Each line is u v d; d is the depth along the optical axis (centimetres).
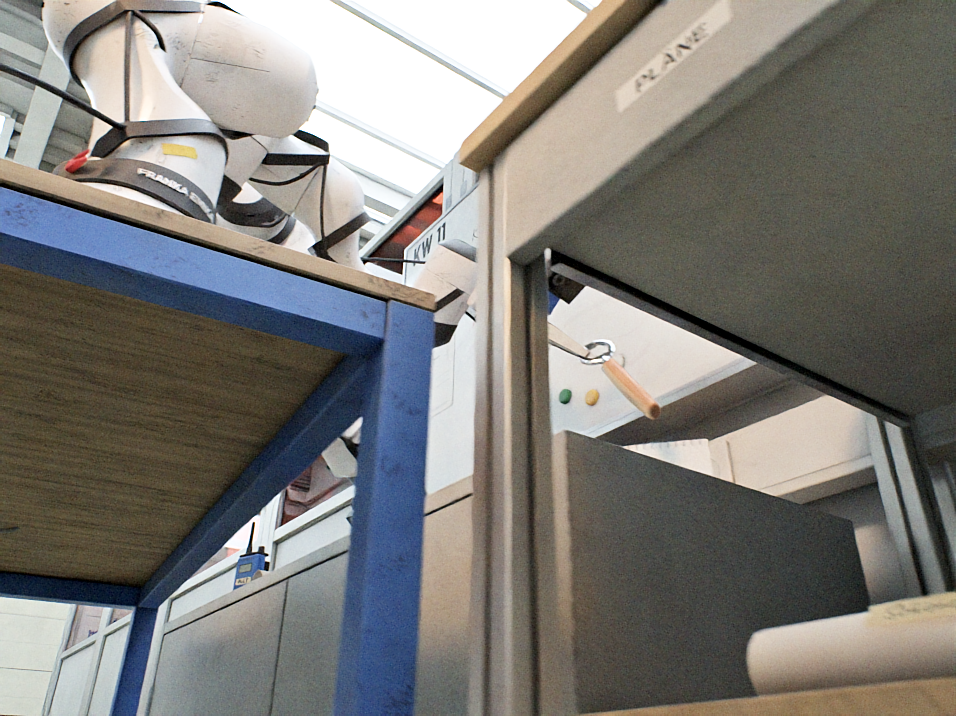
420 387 51.9
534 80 58.6
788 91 45.6
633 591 66.0
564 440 68.6
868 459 93.9
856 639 40.6
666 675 64.4
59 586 122.9
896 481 85.9
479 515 50.7
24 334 58.2
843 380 77.2
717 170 51.3
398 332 52.9
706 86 44.7
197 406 68.9
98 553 111.2
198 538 94.8
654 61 49.5
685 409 118.7
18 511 94.8
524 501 49.5
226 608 124.6
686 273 61.5
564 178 54.0
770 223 56.1
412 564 46.2
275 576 112.0
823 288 63.2
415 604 45.2
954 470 91.1
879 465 87.0
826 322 67.8
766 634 45.6
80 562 115.6
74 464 81.2
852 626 41.4
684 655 66.6
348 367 58.7
